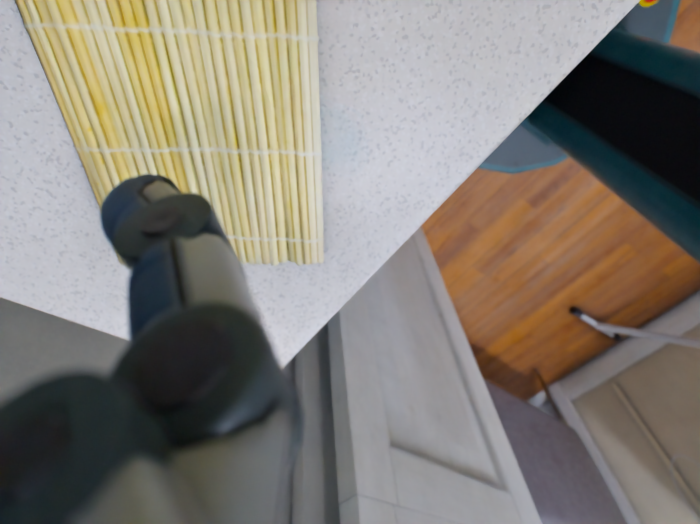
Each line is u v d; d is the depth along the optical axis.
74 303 0.256
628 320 1.753
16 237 0.224
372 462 0.435
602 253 1.499
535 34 0.186
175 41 0.168
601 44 0.774
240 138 0.194
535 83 0.200
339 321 0.573
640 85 0.661
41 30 0.160
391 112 0.202
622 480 1.617
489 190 1.287
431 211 0.240
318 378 0.597
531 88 0.201
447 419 0.600
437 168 0.223
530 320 1.692
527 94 0.203
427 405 0.587
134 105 0.180
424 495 0.458
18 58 0.172
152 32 0.165
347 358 0.526
